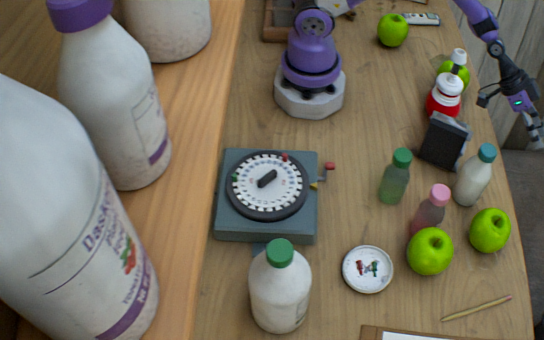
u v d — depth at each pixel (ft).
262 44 3.550
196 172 0.988
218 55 1.209
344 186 2.779
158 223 0.915
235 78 3.323
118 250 0.598
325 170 2.721
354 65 3.410
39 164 0.433
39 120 0.445
